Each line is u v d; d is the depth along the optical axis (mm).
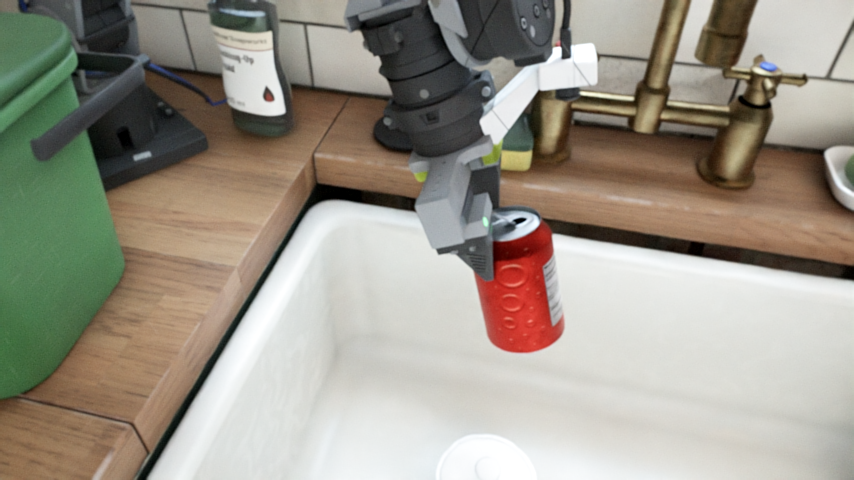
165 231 559
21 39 389
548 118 611
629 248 608
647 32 618
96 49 553
